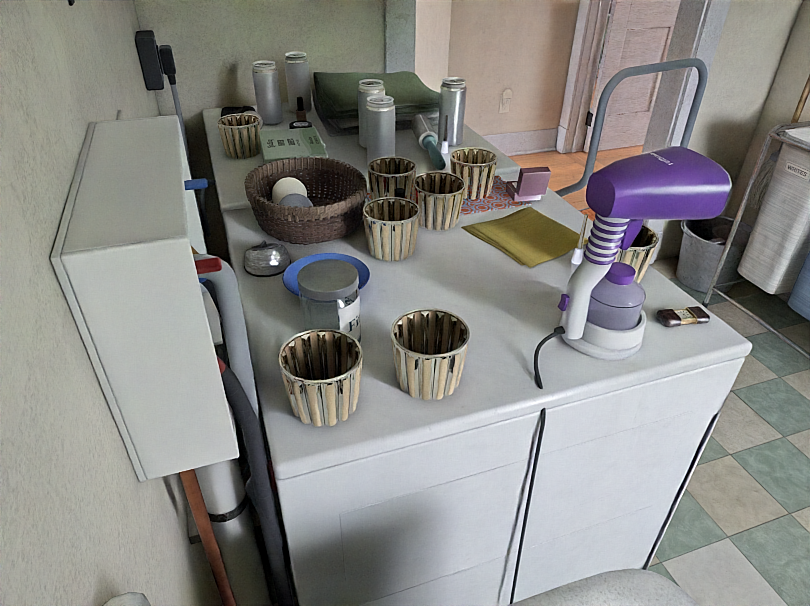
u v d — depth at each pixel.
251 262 0.963
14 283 0.322
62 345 0.385
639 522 1.051
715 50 2.240
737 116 2.490
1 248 0.313
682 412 0.884
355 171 1.128
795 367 2.192
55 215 0.427
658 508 1.046
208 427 0.520
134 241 0.411
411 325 0.762
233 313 0.624
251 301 0.912
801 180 2.001
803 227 2.037
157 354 0.460
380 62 1.854
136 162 0.529
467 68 3.511
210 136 1.521
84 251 0.398
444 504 0.802
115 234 0.419
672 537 1.600
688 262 2.581
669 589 0.578
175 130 0.601
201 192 1.694
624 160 0.714
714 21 2.166
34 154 0.404
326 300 0.734
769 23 2.277
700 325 0.880
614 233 0.724
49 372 0.350
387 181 1.126
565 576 1.073
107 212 0.447
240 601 0.901
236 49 1.693
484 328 0.865
